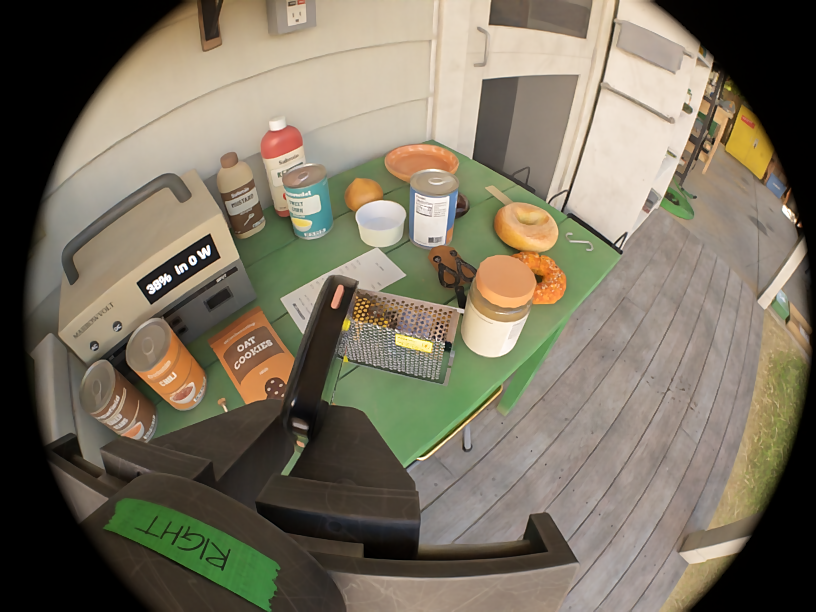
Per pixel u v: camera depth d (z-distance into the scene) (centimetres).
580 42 95.0
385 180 71.3
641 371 130.8
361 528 6.2
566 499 101.5
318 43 49.6
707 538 72.9
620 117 126.0
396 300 39.7
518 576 5.3
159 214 38.7
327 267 55.9
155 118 38.4
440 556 6.6
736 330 146.3
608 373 130.3
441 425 41.5
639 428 115.7
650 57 88.8
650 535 89.9
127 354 32.3
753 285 173.3
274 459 12.0
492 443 114.0
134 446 6.7
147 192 34.4
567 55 96.8
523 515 99.0
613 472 106.0
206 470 6.9
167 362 33.6
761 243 213.4
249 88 48.4
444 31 61.8
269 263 56.3
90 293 30.2
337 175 72.5
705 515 89.7
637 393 124.7
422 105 79.2
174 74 35.7
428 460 110.3
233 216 55.3
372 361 44.2
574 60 101.4
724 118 214.0
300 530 6.2
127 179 41.6
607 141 139.9
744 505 88.1
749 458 101.6
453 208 53.9
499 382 45.4
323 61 54.2
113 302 32.0
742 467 99.7
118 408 30.4
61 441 6.0
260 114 53.7
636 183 140.5
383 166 74.9
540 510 99.7
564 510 99.2
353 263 56.5
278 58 47.0
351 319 12.7
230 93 46.5
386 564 5.5
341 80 59.9
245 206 55.3
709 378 128.0
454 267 56.0
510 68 86.2
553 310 52.4
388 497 7.0
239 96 48.2
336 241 59.6
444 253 57.1
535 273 56.3
